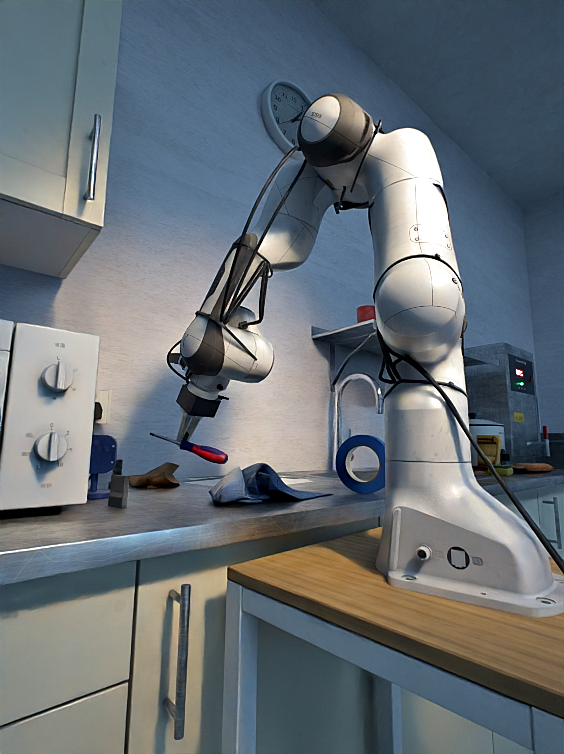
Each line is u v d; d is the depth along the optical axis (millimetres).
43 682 423
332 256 1707
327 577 486
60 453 548
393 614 384
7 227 768
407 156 563
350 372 1700
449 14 1861
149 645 496
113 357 1073
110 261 1097
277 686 610
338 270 1723
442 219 551
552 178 2999
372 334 1480
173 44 1306
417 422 503
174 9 1324
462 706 307
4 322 541
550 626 362
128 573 489
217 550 570
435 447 492
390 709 701
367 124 581
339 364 1660
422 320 455
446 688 317
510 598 404
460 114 2425
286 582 467
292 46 1690
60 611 440
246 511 617
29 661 417
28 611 421
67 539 432
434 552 460
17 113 698
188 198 1279
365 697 728
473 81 2203
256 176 1477
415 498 489
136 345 1117
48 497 552
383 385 1841
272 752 591
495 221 2956
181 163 1276
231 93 1443
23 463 538
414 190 550
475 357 1808
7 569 382
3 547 398
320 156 606
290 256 701
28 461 542
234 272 667
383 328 499
